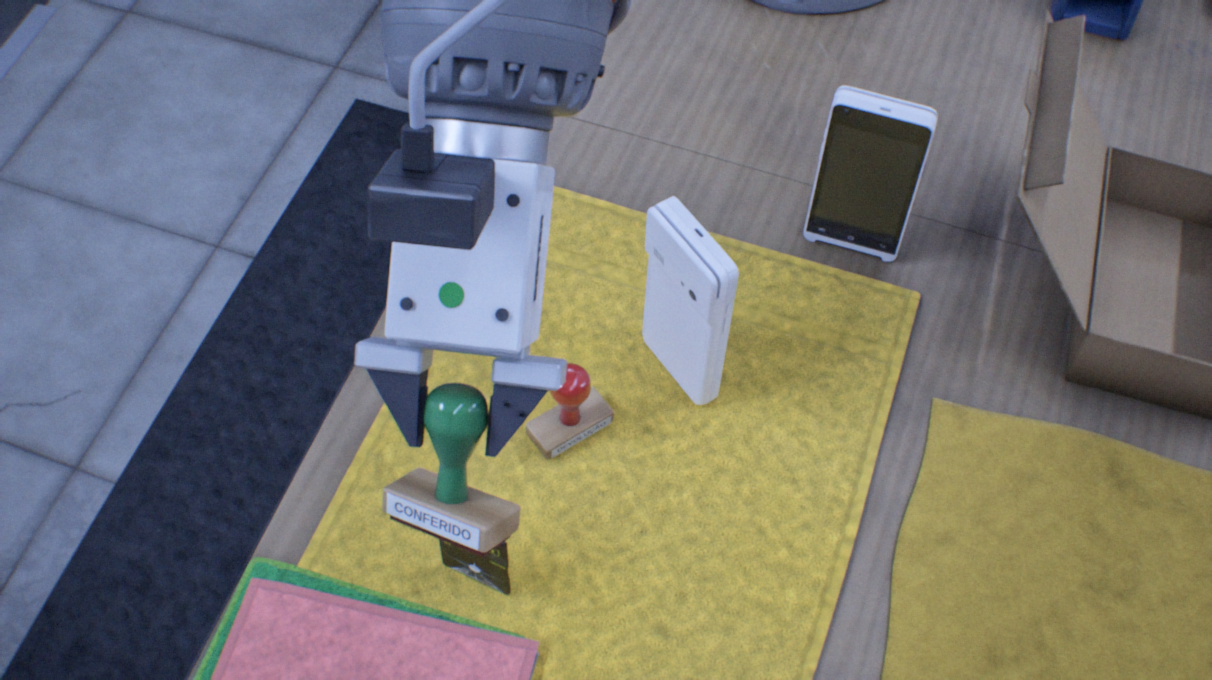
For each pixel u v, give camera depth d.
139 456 2.032
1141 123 1.299
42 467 2.012
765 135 1.255
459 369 1.083
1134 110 1.308
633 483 1.034
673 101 1.273
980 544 1.026
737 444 1.059
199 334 2.169
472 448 0.650
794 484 1.042
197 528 1.970
